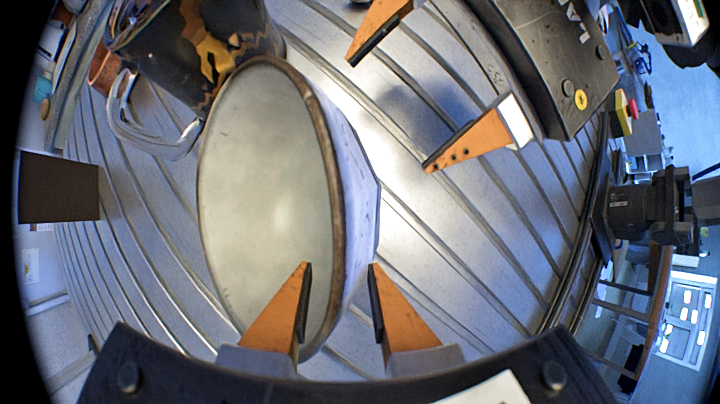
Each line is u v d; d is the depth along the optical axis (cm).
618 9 69.8
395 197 19.6
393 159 19.1
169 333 15.0
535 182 22.9
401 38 19.3
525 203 21.8
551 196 22.7
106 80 8.0
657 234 11.4
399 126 19.3
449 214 20.0
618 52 72.5
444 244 20.1
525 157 21.8
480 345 22.2
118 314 12.6
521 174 21.6
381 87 19.0
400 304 7.3
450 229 20.0
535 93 7.0
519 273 23.1
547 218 22.5
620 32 68.0
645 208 14.0
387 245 19.0
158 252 14.9
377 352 18.9
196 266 15.9
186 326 15.5
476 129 8.9
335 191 5.6
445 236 19.9
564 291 21.4
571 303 24.3
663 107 76.8
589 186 24.5
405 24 19.4
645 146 66.5
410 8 8.6
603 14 29.8
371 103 19.2
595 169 24.3
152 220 14.9
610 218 21.2
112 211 13.0
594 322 151.0
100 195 12.6
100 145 12.2
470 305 20.5
